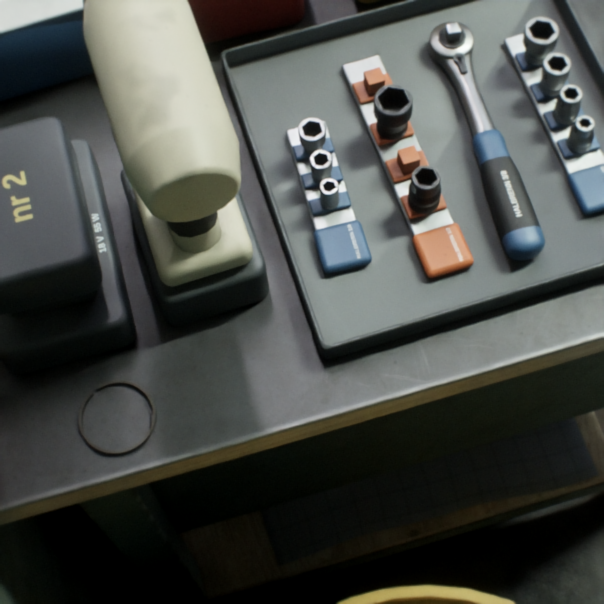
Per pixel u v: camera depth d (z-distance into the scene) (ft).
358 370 2.541
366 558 4.631
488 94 2.812
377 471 4.101
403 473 4.648
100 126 2.833
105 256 2.540
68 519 3.864
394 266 2.631
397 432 3.747
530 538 5.173
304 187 2.688
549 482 4.606
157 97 1.844
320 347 2.508
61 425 2.516
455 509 4.578
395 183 2.694
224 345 2.579
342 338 2.563
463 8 2.923
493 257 2.629
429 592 3.226
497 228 2.626
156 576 3.912
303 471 3.840
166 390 2.540
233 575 4.512
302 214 2.696
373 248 2.652
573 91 2.675
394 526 4.561
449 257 2.598
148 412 2.520
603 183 2.660
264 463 3.639
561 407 4.045
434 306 2.585
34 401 2.542
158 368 2.562
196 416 2.512
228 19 2.844
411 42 2.886
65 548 3.650
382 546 4.542
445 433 3.916
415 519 4.569
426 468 4.653
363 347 2.540
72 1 2.652
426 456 4.108
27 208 2.341
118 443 2.494
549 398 3.901
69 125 2.839
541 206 2.679
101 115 2.847
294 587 5.128
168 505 3.755
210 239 2.400
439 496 4.603
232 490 3.805
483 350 2.547
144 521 3.283
